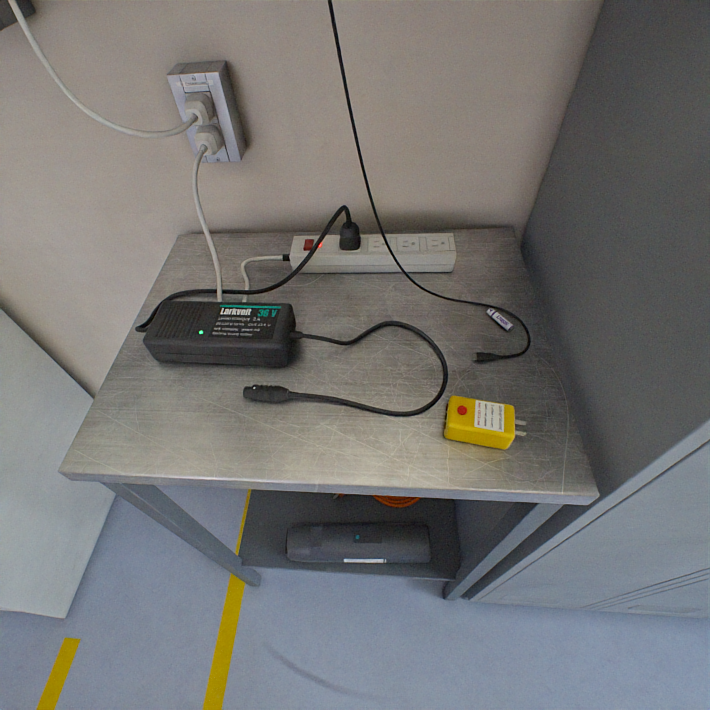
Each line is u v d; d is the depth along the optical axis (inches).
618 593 33.51
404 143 23.99
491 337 21.53
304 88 22.09
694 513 17.97
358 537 37.78
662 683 39.08
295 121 23.46
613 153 17.03
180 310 21.77
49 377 43.44
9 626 46.05
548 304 23.37
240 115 23.42
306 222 28.76
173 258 27.78
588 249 18.97
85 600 47.12
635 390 15.37
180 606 46.04
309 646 42.88
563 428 18.06
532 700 39.00
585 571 28.19
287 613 44.87
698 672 39.38
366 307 23.56
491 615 43.40
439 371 20.43
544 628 42.38
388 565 39.28
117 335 40.73
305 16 19.63
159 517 25.76
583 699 38.78
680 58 13.28
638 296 15.27
